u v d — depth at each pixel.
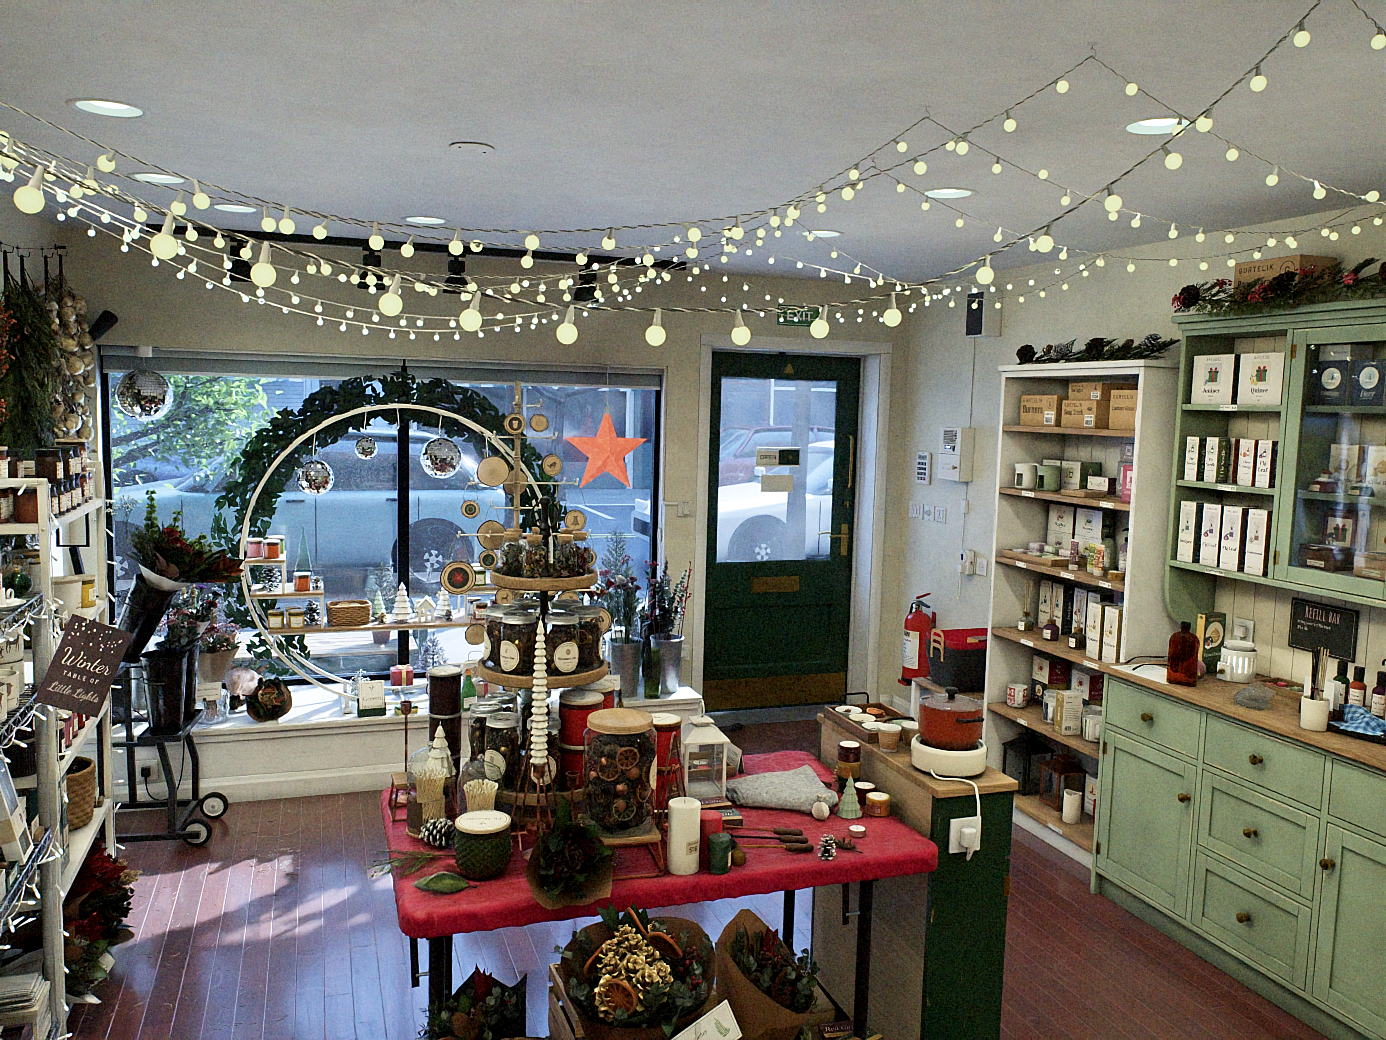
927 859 2.511
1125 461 4.340
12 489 2.862
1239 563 3.674
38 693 2.591
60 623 3.031
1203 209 3.614
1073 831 4.343
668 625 5.325
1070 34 1.984
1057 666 4.774
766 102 2.479
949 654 4.956
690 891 2.327
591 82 2.360
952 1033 2.680
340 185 3.590
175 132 2.915
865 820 2.692
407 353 5.255
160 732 4.147
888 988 2.817
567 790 2.569
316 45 2.159
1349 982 3.018
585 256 2.038
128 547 8.903
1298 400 3.419
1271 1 1.803
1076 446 4.749
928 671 5.861
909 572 6.147
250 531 5.003
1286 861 3.211
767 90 2.385
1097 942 3.641
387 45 2.147
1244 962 3.389
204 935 3.531
